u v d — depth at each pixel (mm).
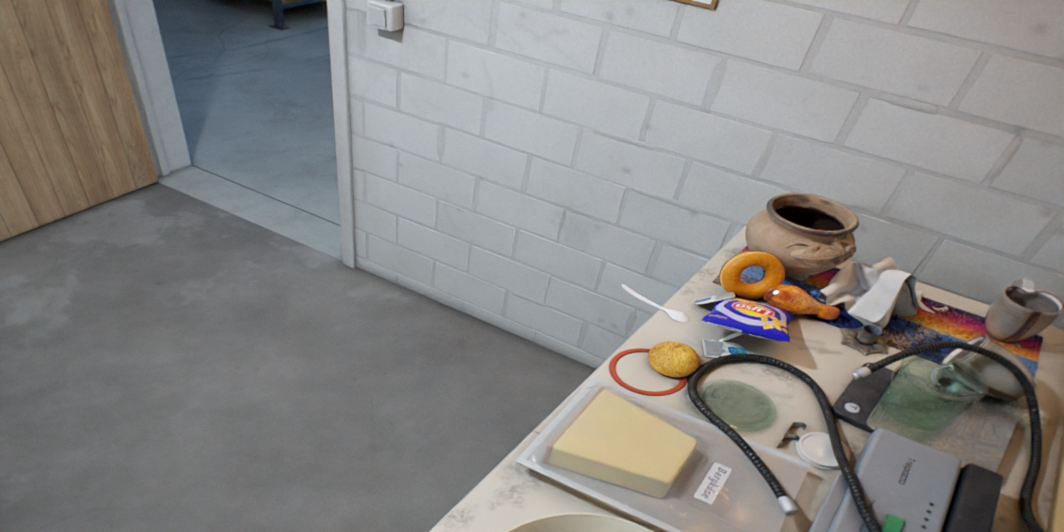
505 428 2059
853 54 1376
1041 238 1408
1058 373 1214
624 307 2071
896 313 1292
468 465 1941
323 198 2961
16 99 2317
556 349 2334
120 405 1992
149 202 2814
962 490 918
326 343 2271
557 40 1666
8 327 2192
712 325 1229
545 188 1949
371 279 2557
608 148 1774
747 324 1143
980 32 1255
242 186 2975
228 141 3274
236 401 2044
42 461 1823
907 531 858
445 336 2351
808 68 1432
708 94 1564
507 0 1669
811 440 1028
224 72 3893
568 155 1846
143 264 2500
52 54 2336
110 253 2532
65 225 2639
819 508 941
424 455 1954
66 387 2025
